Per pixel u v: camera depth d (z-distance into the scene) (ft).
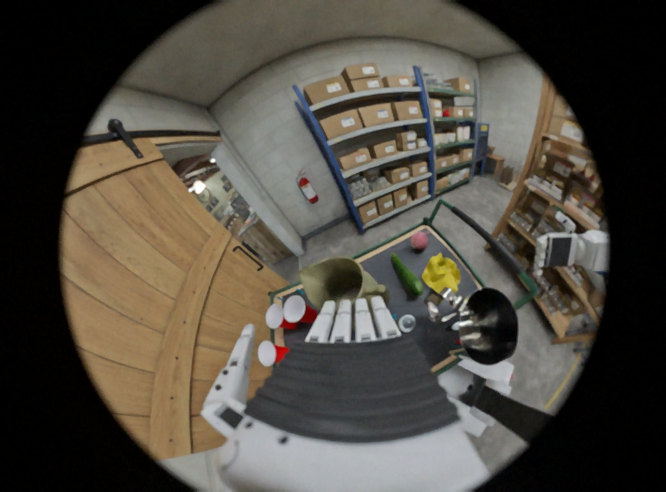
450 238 4.001
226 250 2.006
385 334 0.257
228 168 3.118
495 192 3.583
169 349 0.393
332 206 6.679
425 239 1.313
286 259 7.440
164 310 0.553
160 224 0.726
